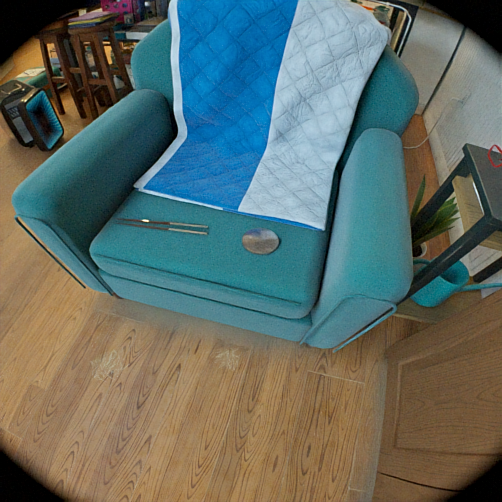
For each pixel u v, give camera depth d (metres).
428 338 0.700
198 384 0.876
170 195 0.726
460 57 1.538
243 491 0.709
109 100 1.783
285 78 0.666
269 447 0.783
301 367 0.928
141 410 0.817
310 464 0.760
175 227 0.682
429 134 1.694
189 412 0.826
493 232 0.497
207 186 0.749
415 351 0.741
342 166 0.892
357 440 0.804
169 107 0.848
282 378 0.904
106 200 0.692
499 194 0.495
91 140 0.630
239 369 0.912
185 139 0.866
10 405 0.776
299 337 0.810
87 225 0.650
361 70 0.606
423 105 1.994
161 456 0.748
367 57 0.582
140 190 0.741
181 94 0.760
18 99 1.432
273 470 0.746
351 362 0.947
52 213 0.547
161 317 0.997
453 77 1.624
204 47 0.632
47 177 0.547
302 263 0.644
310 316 0.712
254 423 0.820
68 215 0.582
